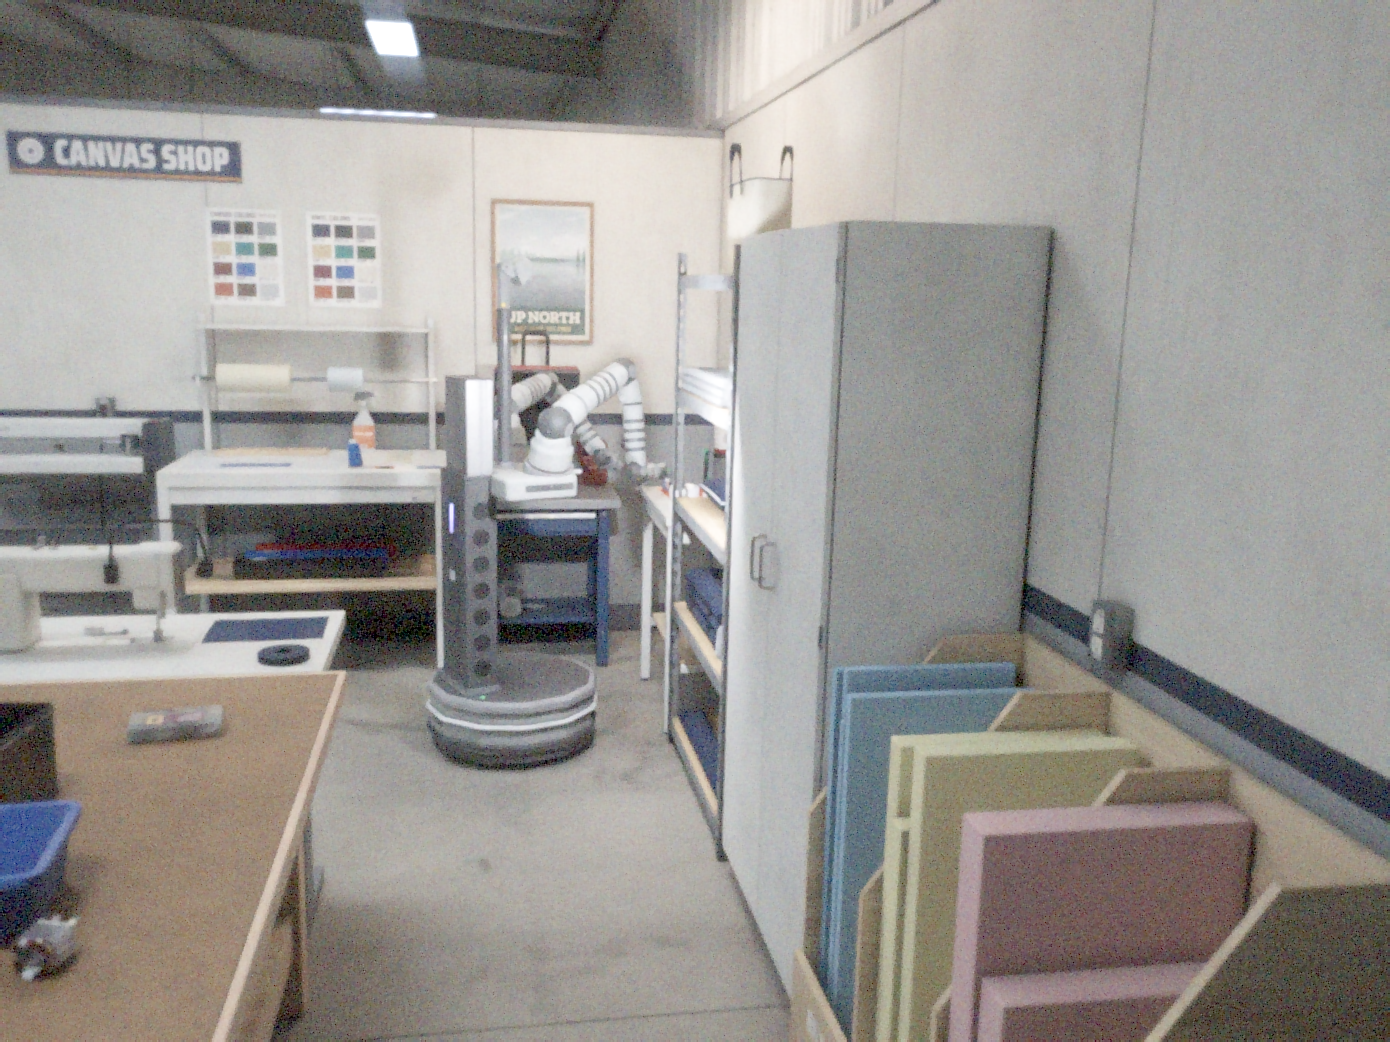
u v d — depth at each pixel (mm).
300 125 5400
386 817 3926
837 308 2435
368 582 5246
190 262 5431
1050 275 2504
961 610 2605
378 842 3752
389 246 5560
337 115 5411
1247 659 1880
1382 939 1540
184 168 5352
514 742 4275
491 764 4323
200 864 1936
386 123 5459
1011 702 2211
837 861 2513
